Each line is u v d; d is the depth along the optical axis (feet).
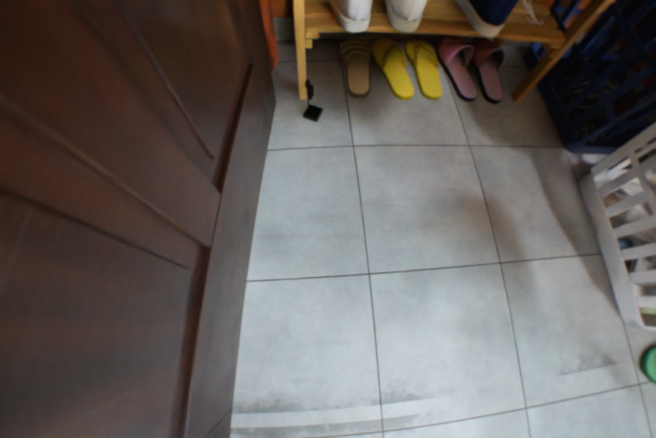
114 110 0.524
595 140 2.183
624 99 2.076
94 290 0.532
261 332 1.748
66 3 0.374
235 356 1.614
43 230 0.407
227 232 1.358
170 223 0.848
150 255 0.738
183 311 0.960
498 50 2.341
